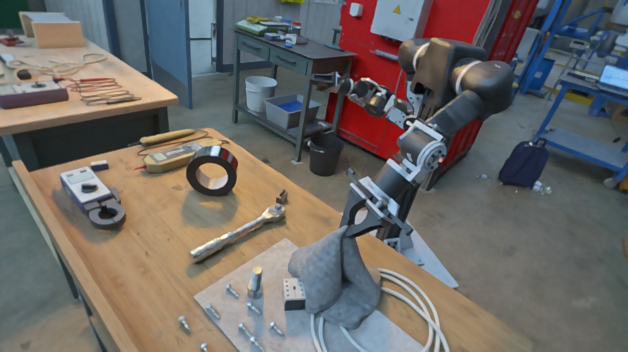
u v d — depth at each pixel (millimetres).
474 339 596
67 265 583
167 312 544
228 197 833
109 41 3128
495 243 2128
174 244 672
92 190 707
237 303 577
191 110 3110
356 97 1084
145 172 864
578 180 3220
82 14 3440
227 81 4004
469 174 2927
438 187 2634
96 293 509
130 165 880
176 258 642
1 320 1211
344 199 2274
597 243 2322
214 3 6137
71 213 696
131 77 1332
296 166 2547
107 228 657
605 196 3011
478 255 1998
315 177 2456
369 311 597
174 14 2791
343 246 566
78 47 1561
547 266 2014
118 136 1201
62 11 3881
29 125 916
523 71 5128
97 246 634
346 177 2530
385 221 519
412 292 659
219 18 3893
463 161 3145
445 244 2037
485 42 1967
